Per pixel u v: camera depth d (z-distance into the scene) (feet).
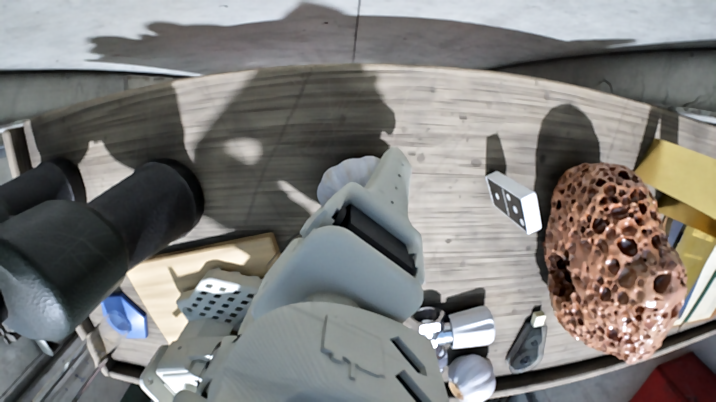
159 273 0.720
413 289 0.314
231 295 0.673
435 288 0.760
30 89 0.729
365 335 0.257
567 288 0.615
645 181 0.562
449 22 0.850
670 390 1.452
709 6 0.248
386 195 0.395
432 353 0.301
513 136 0.592
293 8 0.739
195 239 0.717
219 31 0.895
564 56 1.048
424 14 0.789
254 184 0.655
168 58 1.193
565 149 0.596
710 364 1.447
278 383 0.187
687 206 0.520
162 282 0.732
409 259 0.356
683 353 1.790
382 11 0.784
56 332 0.280
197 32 0.859
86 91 1.038
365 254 0.298
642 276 0.349
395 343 0.294
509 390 0.883
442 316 0.721
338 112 0.588
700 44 0.403
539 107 0.561
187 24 0.749
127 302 0.800
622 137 0.569
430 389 0.247
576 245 0.496
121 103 0.573
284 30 0.990
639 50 0.645
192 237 0.715
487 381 0.736
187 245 0.725
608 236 0.416
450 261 0.725
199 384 0.428
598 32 0.621
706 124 0.517
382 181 0.407
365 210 0.380
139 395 2.746
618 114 0.546
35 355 1.446
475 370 0.757
